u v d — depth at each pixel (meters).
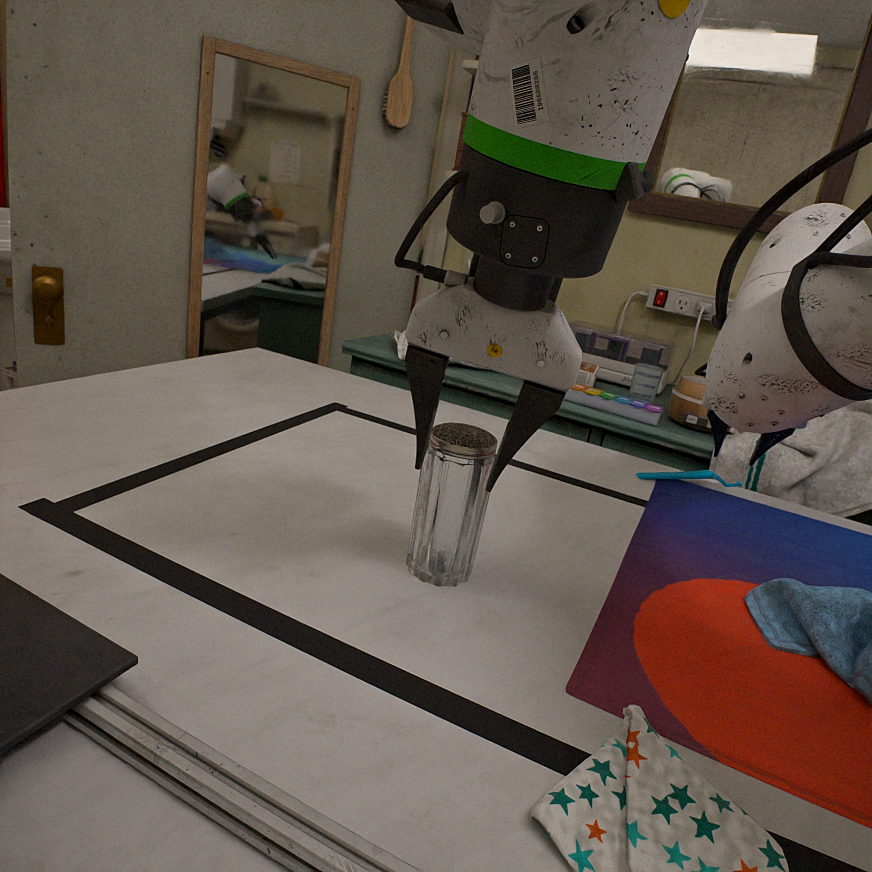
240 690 0.370
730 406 0.497
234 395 0.898
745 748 0.390
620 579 0.575
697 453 0.960
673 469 0.914
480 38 0.334
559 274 0.337
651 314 1.378
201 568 0.482
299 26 1.249
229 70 1.208
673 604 0.547
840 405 0.445
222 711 0.352
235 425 0.786
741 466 0.929
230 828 0.282
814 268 0.431
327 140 1.362
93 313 1.249
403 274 1.594
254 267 1.383
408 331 0.414
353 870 0.257
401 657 0.424
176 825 0.282
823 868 0.312
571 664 0.447
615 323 1.418
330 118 1.347
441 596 0.502
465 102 1.439
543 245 0.326
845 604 0.497
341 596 0.479
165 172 1.223
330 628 0.441
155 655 0.385
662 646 0.484
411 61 1.398
